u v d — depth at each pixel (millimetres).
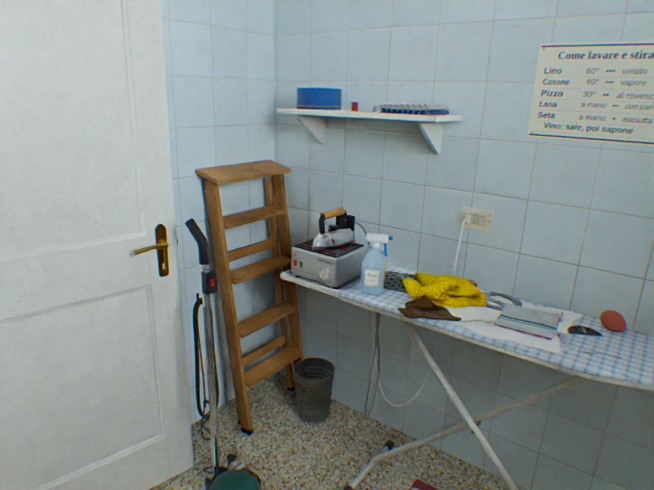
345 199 2144
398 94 1870
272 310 2318
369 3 1854
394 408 2249
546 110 1555
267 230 2424
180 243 1998
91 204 1471
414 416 2188
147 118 1515
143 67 1467
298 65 2131
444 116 1609
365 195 2074
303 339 2520
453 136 1774
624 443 1645
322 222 1729
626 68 1394
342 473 1996
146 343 1722
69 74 1341
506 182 1694
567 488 1812
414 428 2204
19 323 1422
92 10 1338
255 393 2526
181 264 2025
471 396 1981
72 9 1304
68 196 1421
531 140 1610
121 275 1587
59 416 1566
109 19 1374
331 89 1871
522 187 1664
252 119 2183
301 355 2440
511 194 1693
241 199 2232
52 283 1447
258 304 2485
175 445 1906
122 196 1528
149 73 1484
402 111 1642
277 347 2663
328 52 2020
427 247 1948
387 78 1882
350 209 2140
